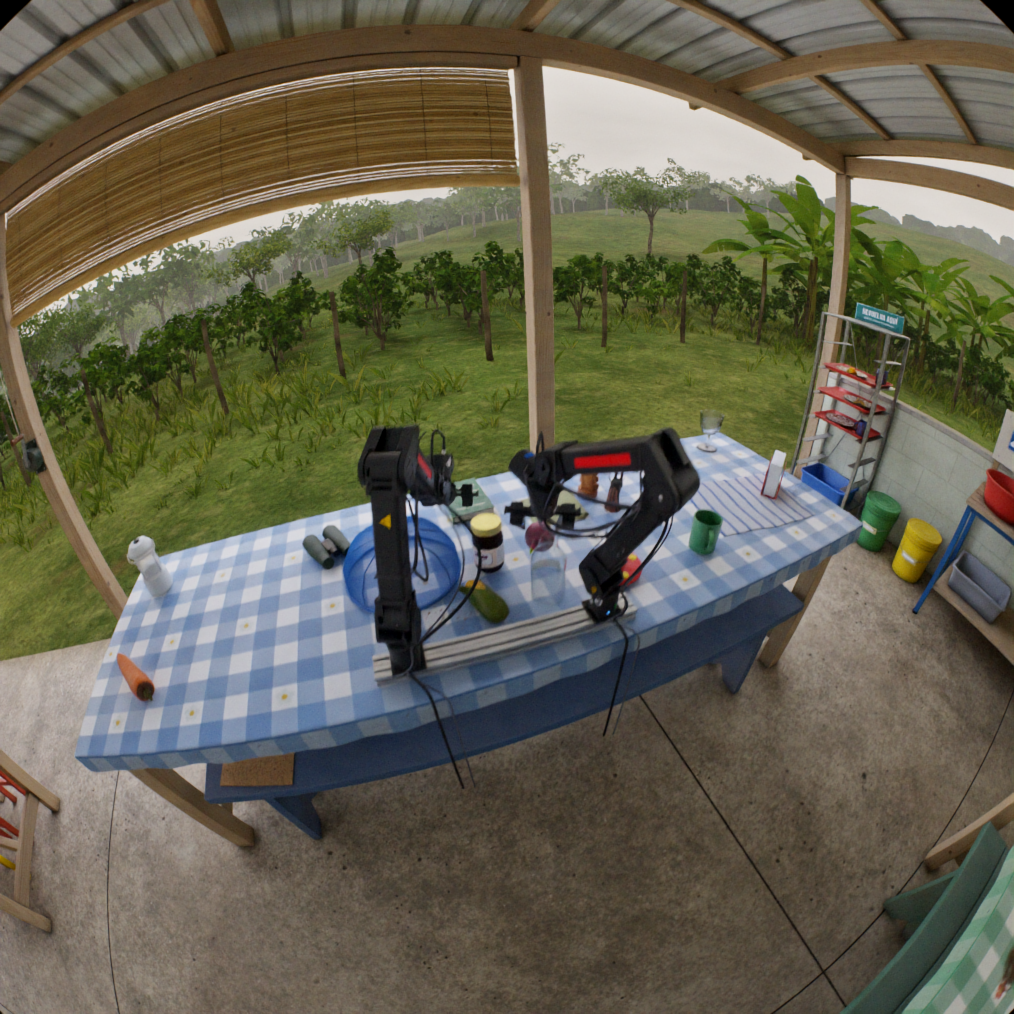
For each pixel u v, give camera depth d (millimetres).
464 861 1046
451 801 1224
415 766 932
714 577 991
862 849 804
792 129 1313
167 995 409
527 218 1373
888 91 665
